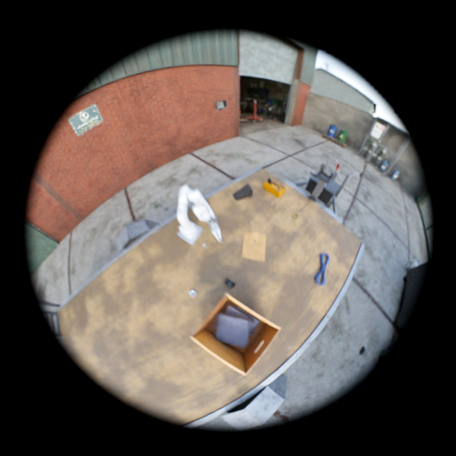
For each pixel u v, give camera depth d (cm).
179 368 62.2
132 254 114.3
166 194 235.2
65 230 190.4
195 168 278.2
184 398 47.3
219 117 296.7
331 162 302.3
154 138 238.0
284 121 555.8
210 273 104.2
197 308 89.2
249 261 108.4
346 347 87.6
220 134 343.6
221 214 136.0
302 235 119.1
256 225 127.2
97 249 174.8
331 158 318.2
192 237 121.4
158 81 144.7
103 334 68.7
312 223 126.1
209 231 125.6
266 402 42.6
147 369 58.4
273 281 98.2
